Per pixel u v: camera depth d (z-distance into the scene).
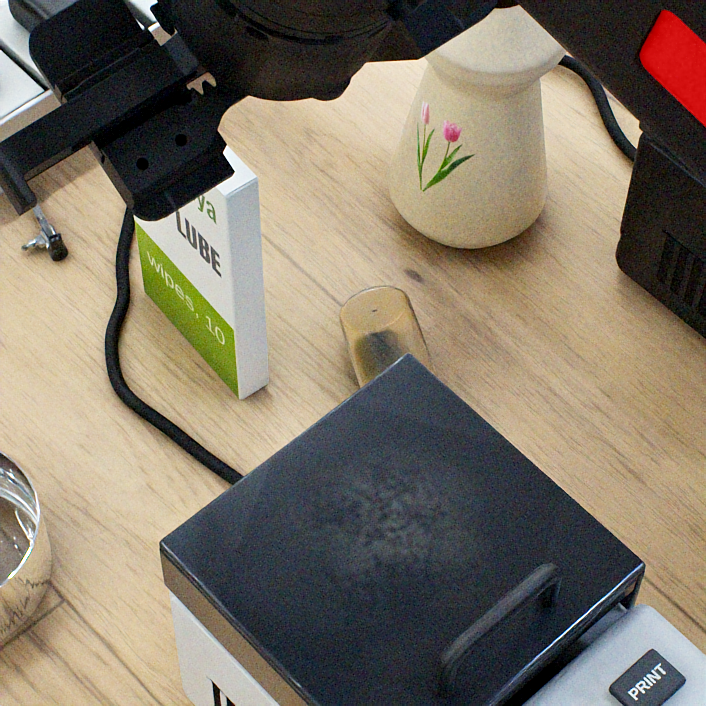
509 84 0.764
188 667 0.697
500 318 0.838
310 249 0.859
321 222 0.868
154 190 0.489
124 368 0.820
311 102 0.910
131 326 0.833
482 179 0.816
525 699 0.671
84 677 0.737
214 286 0.759
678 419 0.809
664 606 0.758
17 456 0.794
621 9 0.311
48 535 0.773
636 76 0.318
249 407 0.810
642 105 0.322
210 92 0.489
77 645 0.745
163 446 0.798
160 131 0.486
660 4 0.303
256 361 0.795
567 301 0.844
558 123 0.904
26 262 0.853
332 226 0.867
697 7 0.296
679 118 0.316
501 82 0.762
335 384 0.817
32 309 0.838
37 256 0.855
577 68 0.916
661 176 0.780
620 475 0.793
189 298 0.794
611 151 0.894
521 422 0.807
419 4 0.385
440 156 0.814
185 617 0.659
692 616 0.755
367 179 0.883
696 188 0.766
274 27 0.421
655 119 0.321
